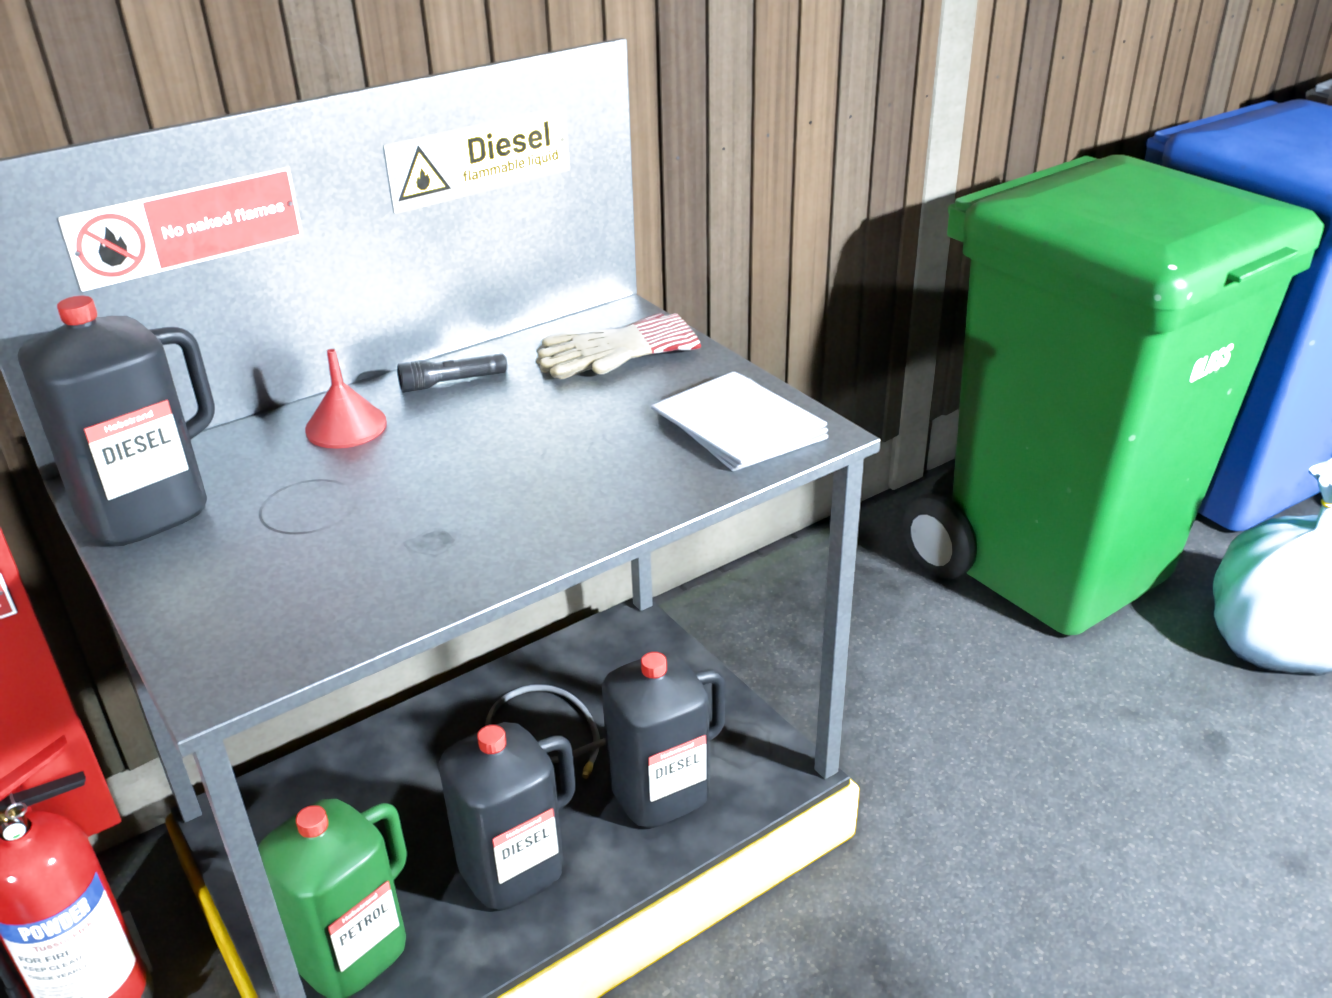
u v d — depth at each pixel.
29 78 1.529
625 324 1.999
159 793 2.163
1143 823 2.143
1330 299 2.426
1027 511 2.472
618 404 1.778
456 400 1.800
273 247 1.681
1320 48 3.259
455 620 1.376
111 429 1.421
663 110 2.104
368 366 1.854
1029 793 2.207
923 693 2.430
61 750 1.573
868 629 2.596
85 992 1.701
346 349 1.819
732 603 2.680
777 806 2.003
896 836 2.133
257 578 1.450
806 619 2.629
